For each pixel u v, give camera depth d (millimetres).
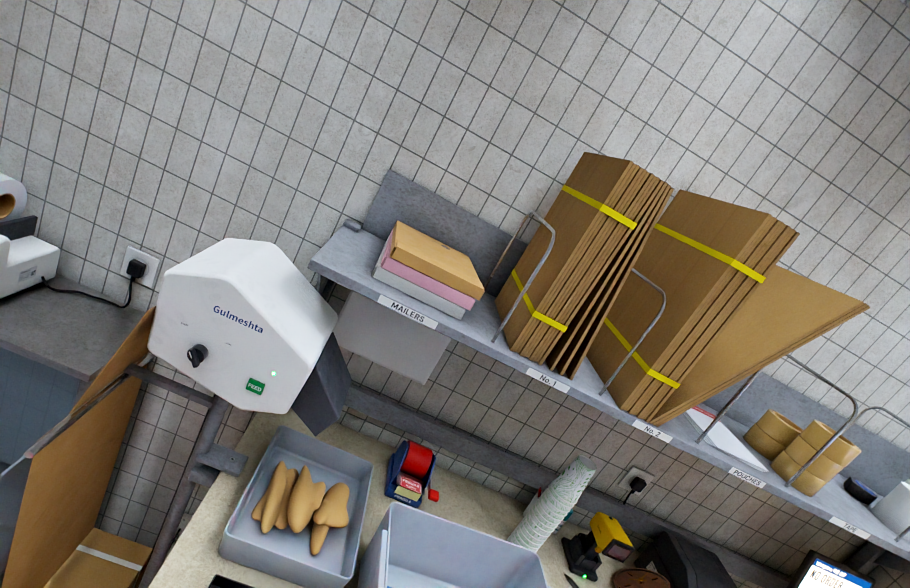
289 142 1111
